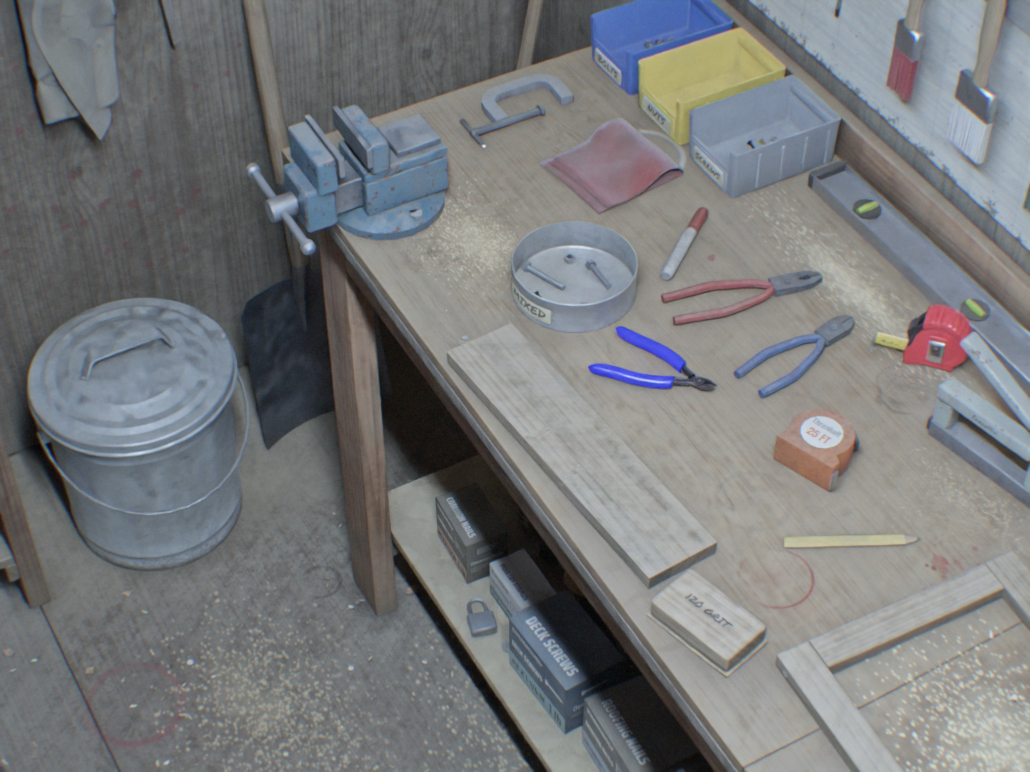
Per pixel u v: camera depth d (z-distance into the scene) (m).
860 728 1.808
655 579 1.951
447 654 2.980
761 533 2.008
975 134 2.093
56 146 2.896
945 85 2.195
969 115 2.092
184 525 3.044
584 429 2.090
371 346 2.616
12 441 3.247
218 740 2.862
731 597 1.948
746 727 1.833
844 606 1.938
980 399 2.033
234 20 2.916
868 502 2.038
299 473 3.251
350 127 2.284
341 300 2.562
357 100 3.153
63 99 2.754
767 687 1.867
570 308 2.199
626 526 1.991
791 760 1.805
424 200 2.364
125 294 3.167
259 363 3.198
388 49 3.115
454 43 3.180
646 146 2.435
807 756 1.808
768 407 2.140
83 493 2.910
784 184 2.420
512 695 2.707
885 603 1.940
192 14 2.868
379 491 2.829
